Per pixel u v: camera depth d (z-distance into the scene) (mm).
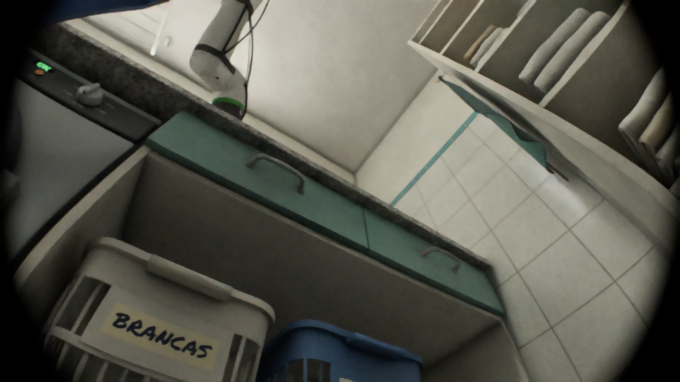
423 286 729
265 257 656
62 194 385
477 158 1309
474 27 1114
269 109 2252
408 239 831
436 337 853
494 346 802
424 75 2152
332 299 740
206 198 569
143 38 1938
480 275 939
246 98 973
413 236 864
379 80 2163
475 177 1264
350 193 800
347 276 697
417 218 1482
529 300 812
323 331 482
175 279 388
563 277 758
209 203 576
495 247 1009
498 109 1209
